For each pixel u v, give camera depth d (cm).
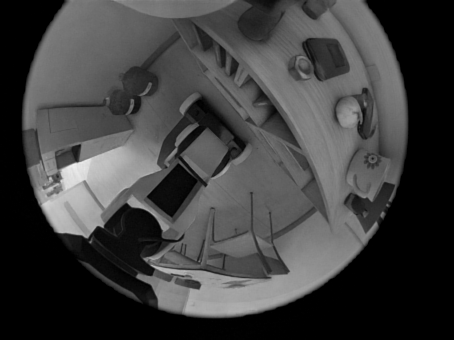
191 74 93.3
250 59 12.5
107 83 67.1
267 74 12.5
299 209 100.1
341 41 9.8
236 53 12.6
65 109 34.6
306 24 10.6
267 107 47.4
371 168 6.0
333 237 35.6
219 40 13.1
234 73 46.9
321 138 12.6
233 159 81.4
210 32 13.0
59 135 25.2
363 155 9.3
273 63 12.2
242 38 12.2
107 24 30.0
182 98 96.2
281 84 12.5
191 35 38.1
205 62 47.3
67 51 16.9
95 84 55.8
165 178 27.4
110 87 73.3
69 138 32.9
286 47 11.7
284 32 11.4
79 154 42.8
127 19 38.4
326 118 12.3
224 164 35.2
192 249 124.0
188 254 129.0
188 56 91.7
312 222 79.5
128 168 110.7
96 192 132.9
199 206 107.8
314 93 12.1
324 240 42.6
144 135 103.3
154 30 63.0
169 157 67.0
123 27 41.3
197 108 74.8
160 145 102.8
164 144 84.1
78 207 75.3
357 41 7.3
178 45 91.0
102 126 66.3
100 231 7.1
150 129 101.9
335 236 34.3
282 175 96.8
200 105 75.7
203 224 111.5
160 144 102.7
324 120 12.3
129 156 108.3
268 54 12.2
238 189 101.7
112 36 40.1
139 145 105.2
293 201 99.3
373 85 8.7
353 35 7.4
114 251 5.8
